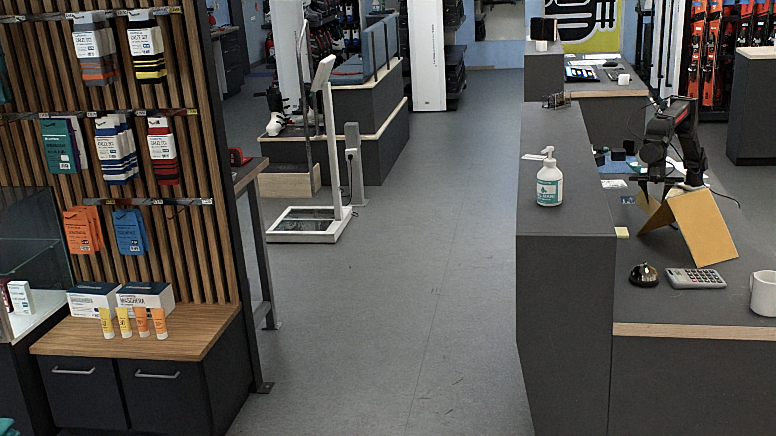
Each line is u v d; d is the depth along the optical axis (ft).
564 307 6.193
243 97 32.201
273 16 26.699
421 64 26.374
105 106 9.195
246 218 17.460
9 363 8.962
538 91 15.260
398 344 11.524
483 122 24.989
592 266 6.012
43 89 9.183
